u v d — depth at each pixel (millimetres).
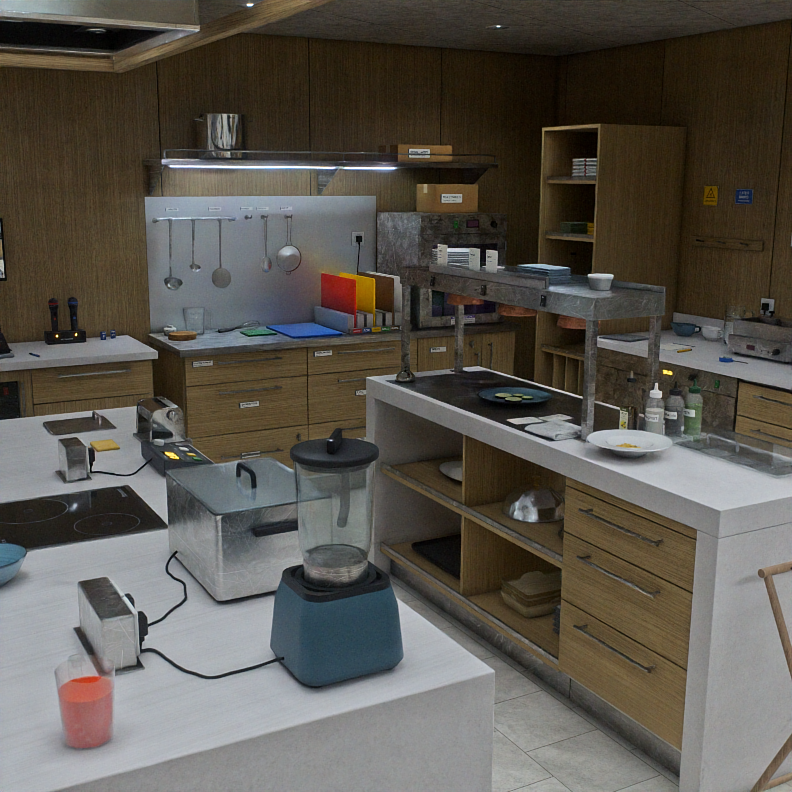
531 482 4151
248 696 1754
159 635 1984
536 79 6689
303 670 1764
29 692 1763
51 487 2919
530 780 3101
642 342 5539
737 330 5168
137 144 5538
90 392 5088
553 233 6004
